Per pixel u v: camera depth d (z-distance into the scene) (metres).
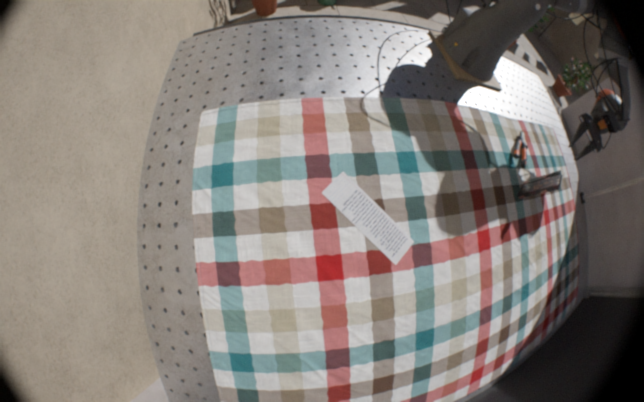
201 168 0.426
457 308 0.362
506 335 0.332
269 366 0.337
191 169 0.427
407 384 0.321
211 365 0.332
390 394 0.316
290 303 0.370
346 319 0.363
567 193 0.430
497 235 0.398
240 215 0.405
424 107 0.470
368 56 0.514
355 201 0.413
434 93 0.484
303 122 0.451
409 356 0.340
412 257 0.390
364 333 0.356
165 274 0.375
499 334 0.335
